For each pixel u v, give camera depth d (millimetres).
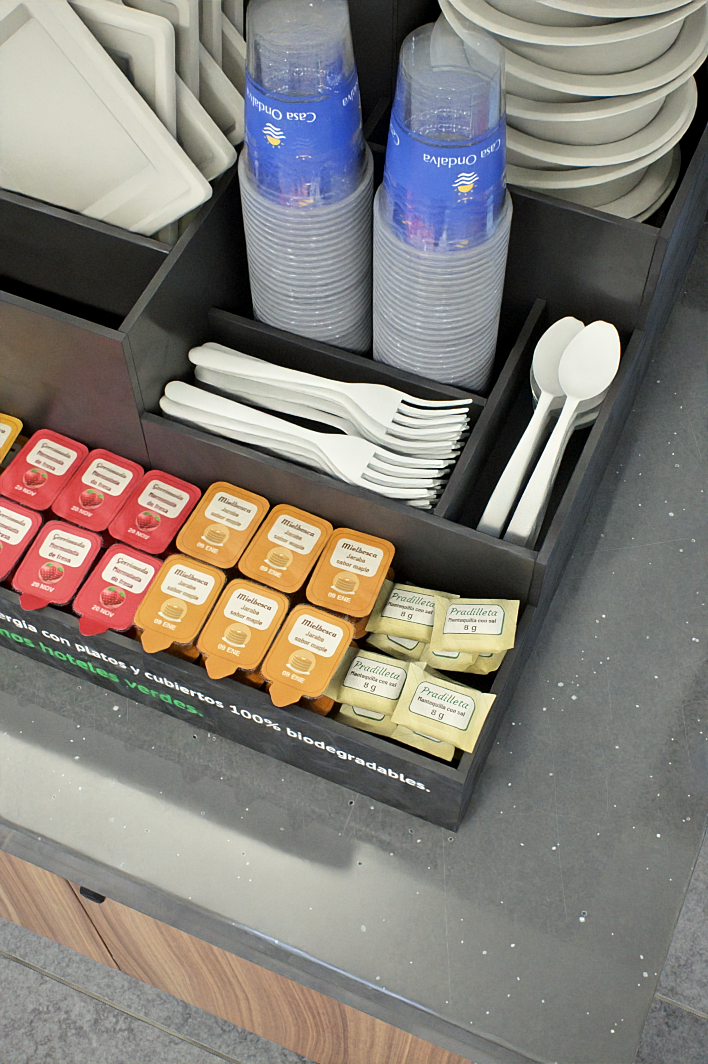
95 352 716
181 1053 1594
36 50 721
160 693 763
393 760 701
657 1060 1586
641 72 708
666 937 721
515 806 760
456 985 709
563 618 822
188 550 746
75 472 790
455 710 699
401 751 697
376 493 735
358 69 771
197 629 720
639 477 875
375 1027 1223
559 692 796
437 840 750
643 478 874
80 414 777
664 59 715
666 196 801
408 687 711
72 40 697
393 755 696
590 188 775
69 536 768
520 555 705
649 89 714
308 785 767
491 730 735
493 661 728
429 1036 744
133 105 704
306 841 750
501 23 686
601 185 776
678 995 1624
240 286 827
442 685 707
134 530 769
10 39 723
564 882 737
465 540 715
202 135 732
